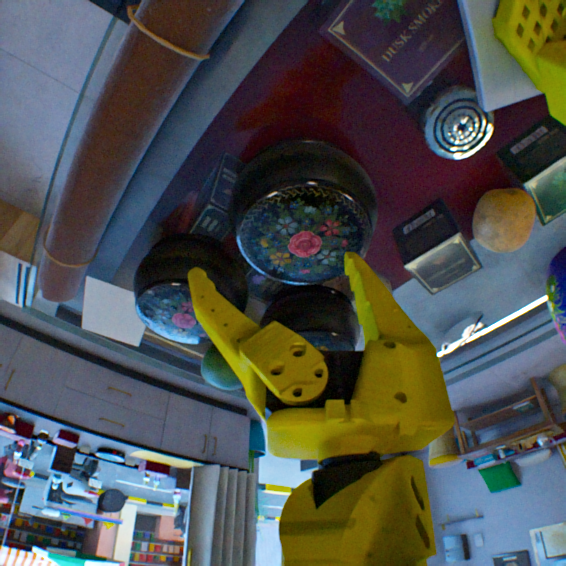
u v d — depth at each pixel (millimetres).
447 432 3016
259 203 186
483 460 2680
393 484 93
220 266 253
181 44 128
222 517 1928
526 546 2609
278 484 5758
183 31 123
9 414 1717
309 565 72
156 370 2306
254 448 2772
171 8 114
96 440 1951
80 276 259
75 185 181
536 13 114
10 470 3558
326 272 225
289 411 98
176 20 118
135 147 172
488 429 3497
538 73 136
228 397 2619
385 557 76
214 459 2318
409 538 87
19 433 1766
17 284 1243
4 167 1081
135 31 126
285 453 122
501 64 149
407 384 105
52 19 719
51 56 801
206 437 2334
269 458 4156
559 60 108
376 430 101
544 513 2642
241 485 2188
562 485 2636
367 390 102
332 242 203
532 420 3200
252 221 194
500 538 2855
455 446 2915
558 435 2590
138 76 136
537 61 122
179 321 266
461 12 137
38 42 762
